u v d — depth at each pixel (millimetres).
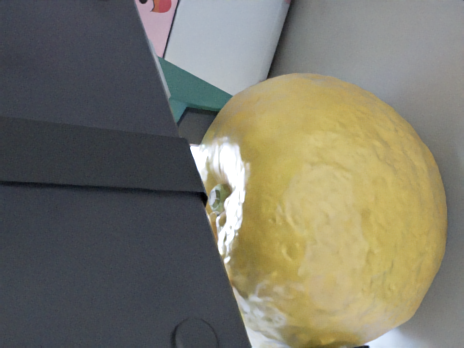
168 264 73
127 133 85
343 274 98
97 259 68
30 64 87
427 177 107
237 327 71
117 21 109
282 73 205
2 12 93
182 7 177
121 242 72
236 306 74
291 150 103
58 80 88
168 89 141
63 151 76
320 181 99
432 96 138
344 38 175
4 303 59
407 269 103
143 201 79
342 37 176
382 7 161
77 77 91
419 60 144
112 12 110
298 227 99
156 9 173
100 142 81
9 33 90
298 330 106
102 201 75
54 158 75
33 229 67
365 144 102
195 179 86
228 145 118
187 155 89
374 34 162
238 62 192
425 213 104
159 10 174
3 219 66
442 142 133
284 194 101
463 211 124
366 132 105
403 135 110
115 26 107
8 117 76
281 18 198
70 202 72
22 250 64
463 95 130
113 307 65
